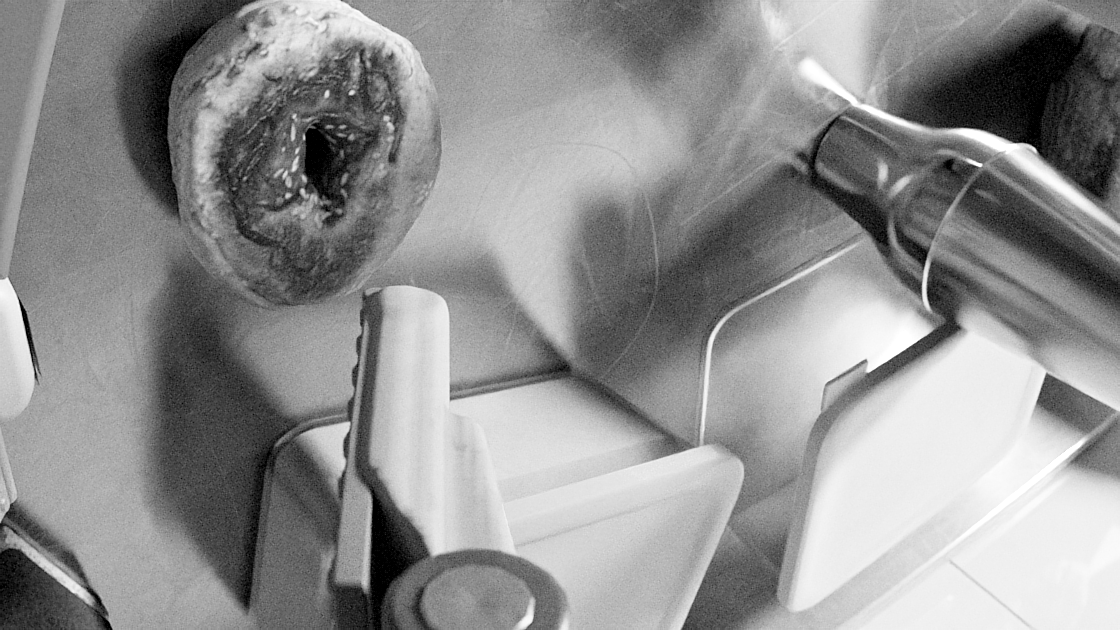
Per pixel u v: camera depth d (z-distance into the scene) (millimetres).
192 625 438
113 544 390
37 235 312
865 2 486
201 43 296
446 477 142
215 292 362
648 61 426
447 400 178
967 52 560
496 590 116
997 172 448
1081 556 663
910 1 506
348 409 149
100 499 376
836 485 508
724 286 535
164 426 378
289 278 334
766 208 522
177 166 299
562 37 394
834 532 537
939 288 465
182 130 293
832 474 493
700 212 494
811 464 485
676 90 444
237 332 377
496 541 134
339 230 335
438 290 424
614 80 420
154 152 322
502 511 141
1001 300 442
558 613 114
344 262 343
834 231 569
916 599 641
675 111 450
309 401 413
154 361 361
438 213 403
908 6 507
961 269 452
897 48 520
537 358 479
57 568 376
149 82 309
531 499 386
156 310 352
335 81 309
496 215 421
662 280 503
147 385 365
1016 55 593
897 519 583
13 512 356
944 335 499
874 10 493
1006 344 456
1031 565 659
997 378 567
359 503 130
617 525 418
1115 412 739
